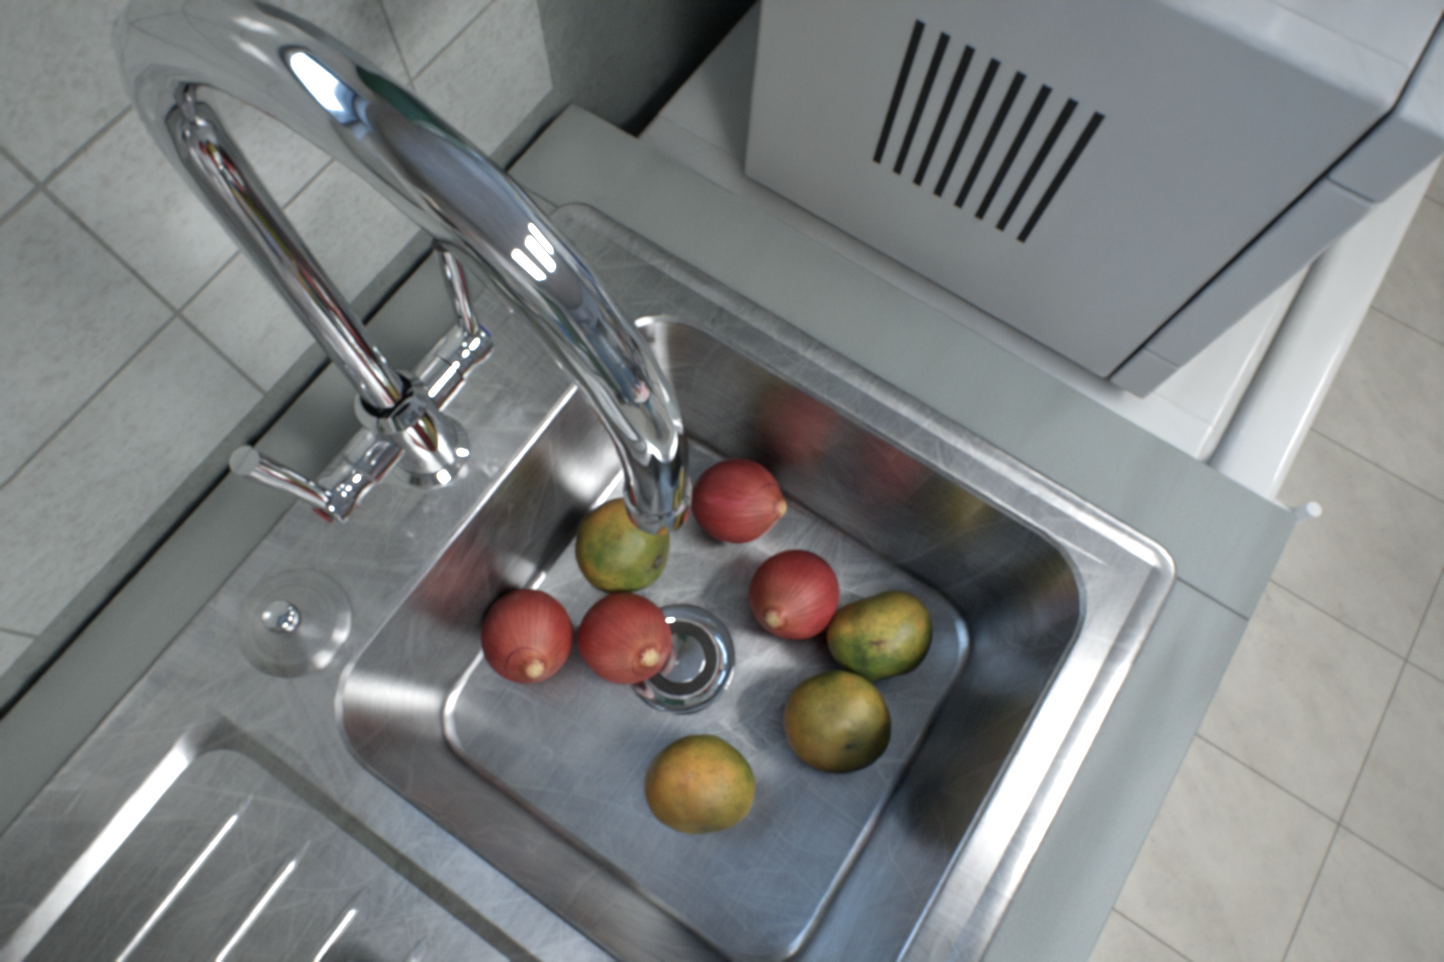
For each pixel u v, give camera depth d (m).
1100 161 0.458
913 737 0.642
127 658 0.491
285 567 0.507
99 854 0.460
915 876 0.498
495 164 0.185
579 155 0.606
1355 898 1.303
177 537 0.514
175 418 0.489
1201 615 0.511
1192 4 0.370
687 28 0.746
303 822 0.470
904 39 0.467
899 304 0.574
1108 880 0.465
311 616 0.490
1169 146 0.428
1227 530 0.528
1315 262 0.668
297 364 0.554
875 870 0.564
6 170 0.338
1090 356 0.588
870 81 0.504
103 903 0.456
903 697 0.652
